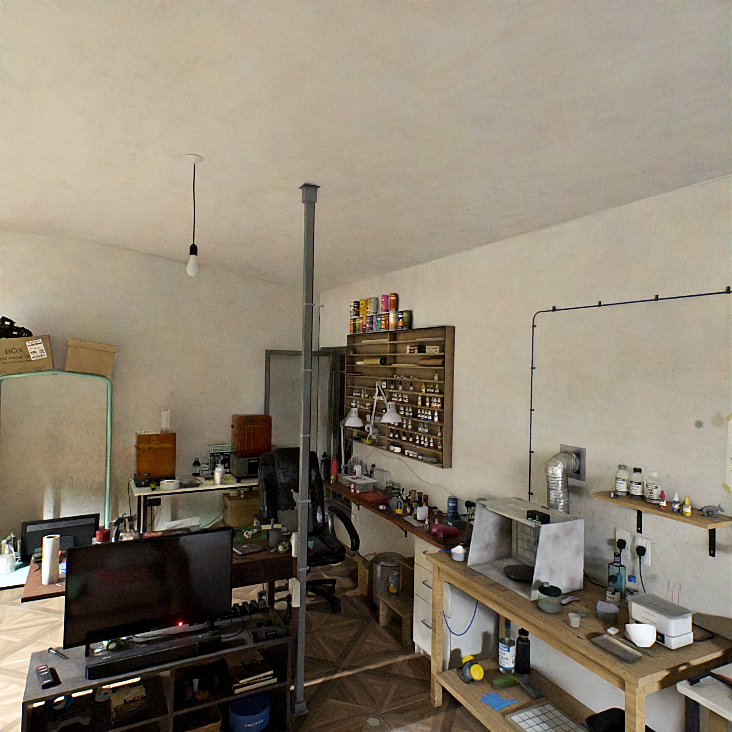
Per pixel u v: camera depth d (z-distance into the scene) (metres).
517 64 1.691
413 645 3.609
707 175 2.244
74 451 4.952
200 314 5.432
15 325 4.734
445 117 2.045
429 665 3.378
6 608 4.074
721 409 2.221
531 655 3.127
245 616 2.892
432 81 1.833
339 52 1.746
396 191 2.823
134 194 3.474
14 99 2.320
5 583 4.354
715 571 2.238
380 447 4.598
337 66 1.821
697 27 1.460
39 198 3.728
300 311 5.915
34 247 4.789
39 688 2.264
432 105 1.976
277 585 4.519
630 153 2.140
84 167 3.099
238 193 3.181
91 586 2.478
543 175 2.421
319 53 1.765
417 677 3.248
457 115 2.021
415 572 3.498
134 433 5.175
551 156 2.240
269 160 2.652
